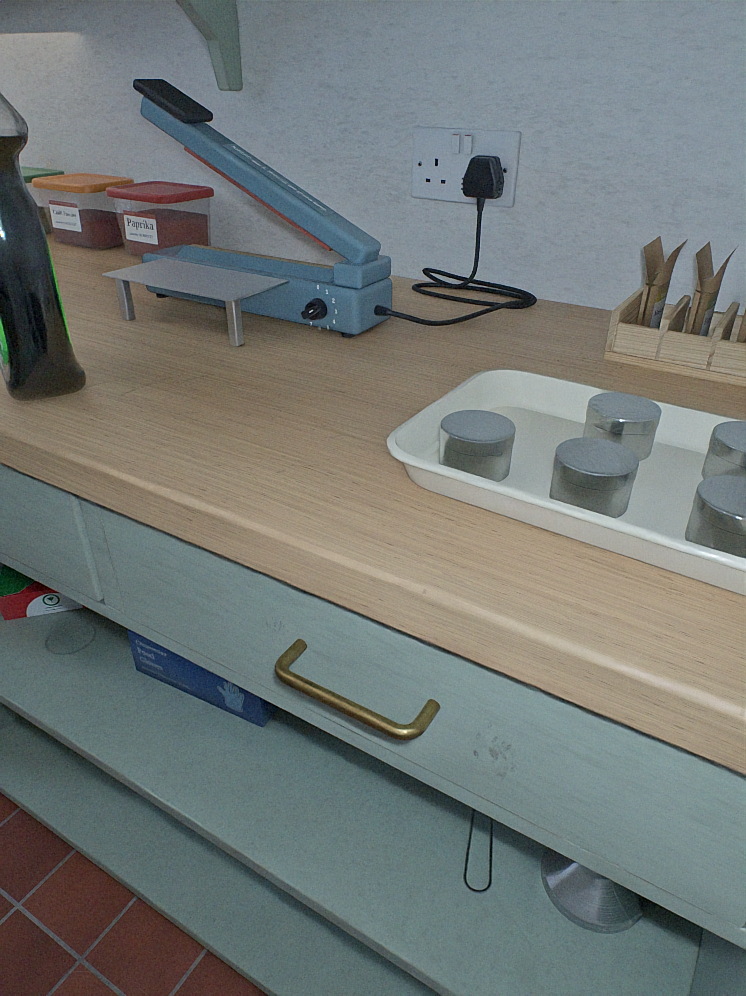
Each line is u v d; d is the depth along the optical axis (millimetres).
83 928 1087
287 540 439
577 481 440
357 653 483
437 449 539
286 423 580
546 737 422
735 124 726
